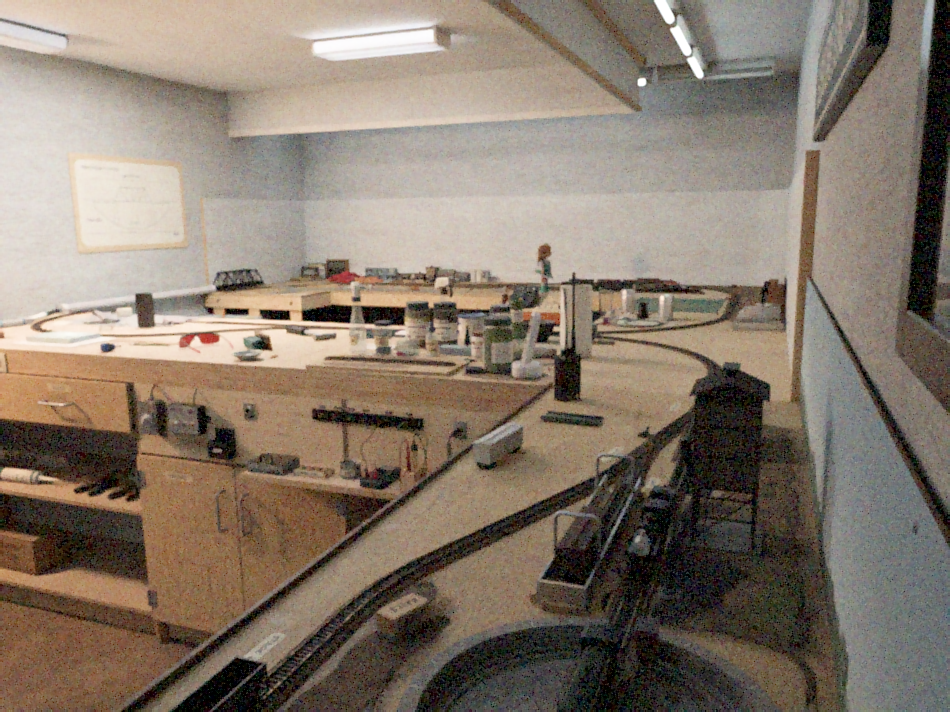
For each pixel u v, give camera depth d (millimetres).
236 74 4307
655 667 799
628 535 1082
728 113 4645
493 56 3913
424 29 3300
